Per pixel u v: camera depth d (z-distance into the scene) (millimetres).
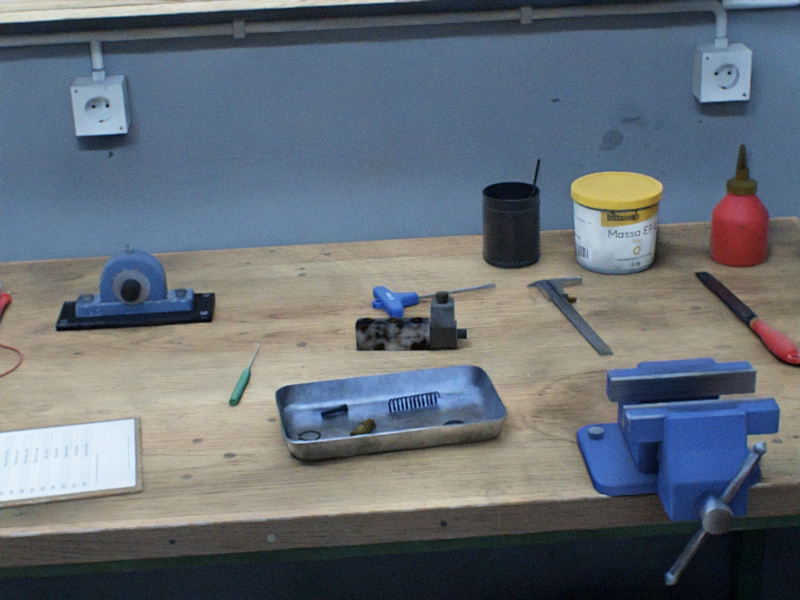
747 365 1427
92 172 2107
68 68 2045
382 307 1894
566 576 2433
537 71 2092
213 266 2061
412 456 1541
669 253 2043
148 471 1532
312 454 1528
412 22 2033
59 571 1492
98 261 2096
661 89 2114
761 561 2327
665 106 2125
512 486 1477
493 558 2410
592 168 2155
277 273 2028
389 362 1753
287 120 2096
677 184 2173
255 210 2146
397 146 2122
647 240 1969
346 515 1442
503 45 2074
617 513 1462
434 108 2103
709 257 2024
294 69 2067
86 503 1476
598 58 2090
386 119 2105
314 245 2122
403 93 2091
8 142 2081
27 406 1681
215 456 1556
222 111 2084
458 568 2413
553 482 1481
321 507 1453
